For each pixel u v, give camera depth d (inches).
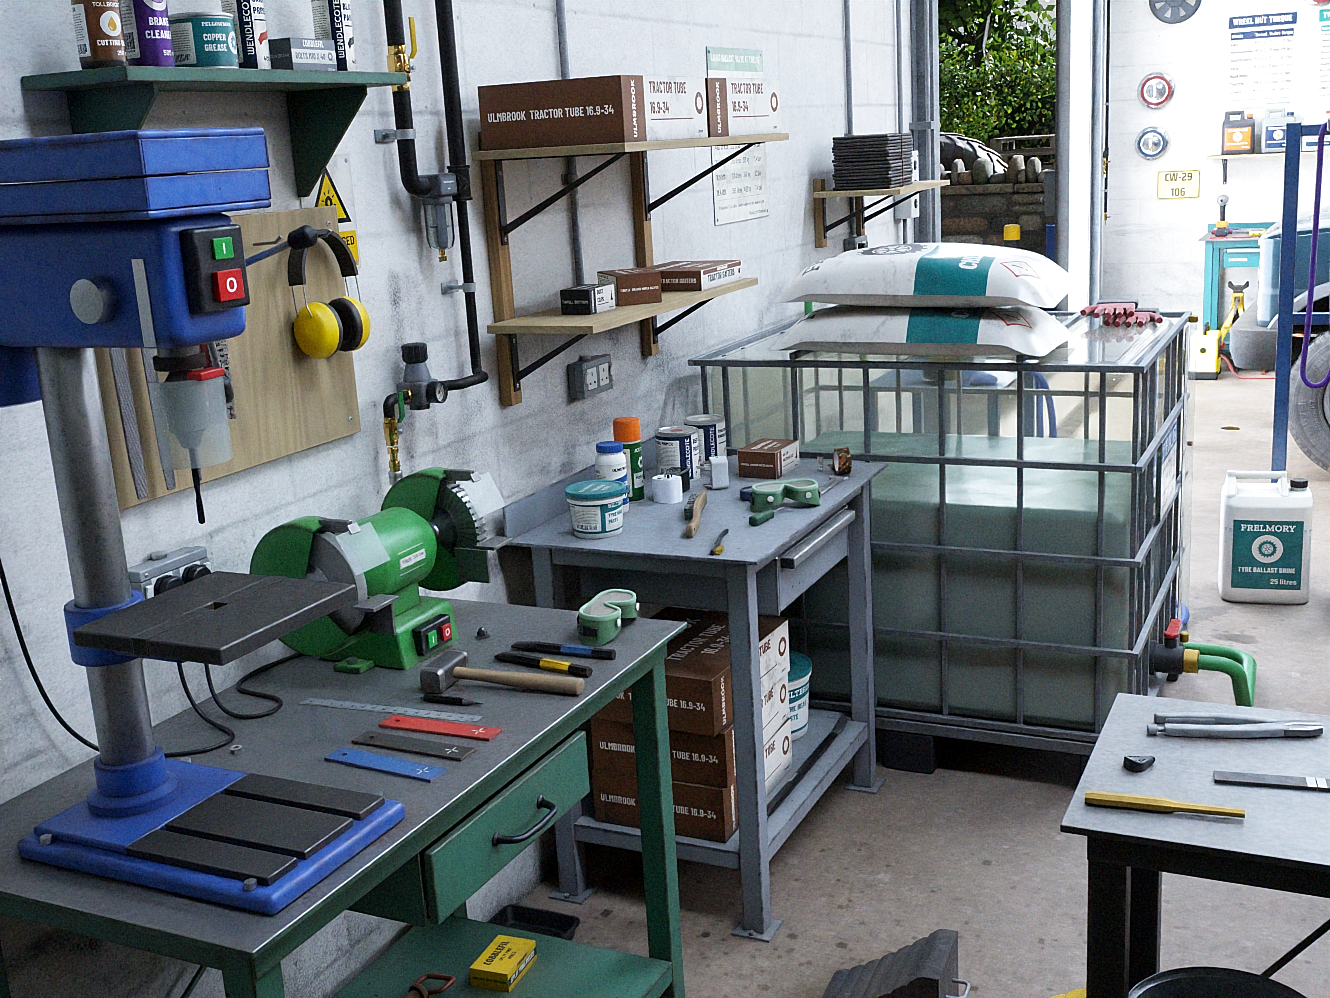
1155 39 384.85
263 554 93.77
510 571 128.22
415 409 110.58
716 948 123.64
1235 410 328.88
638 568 121.75
